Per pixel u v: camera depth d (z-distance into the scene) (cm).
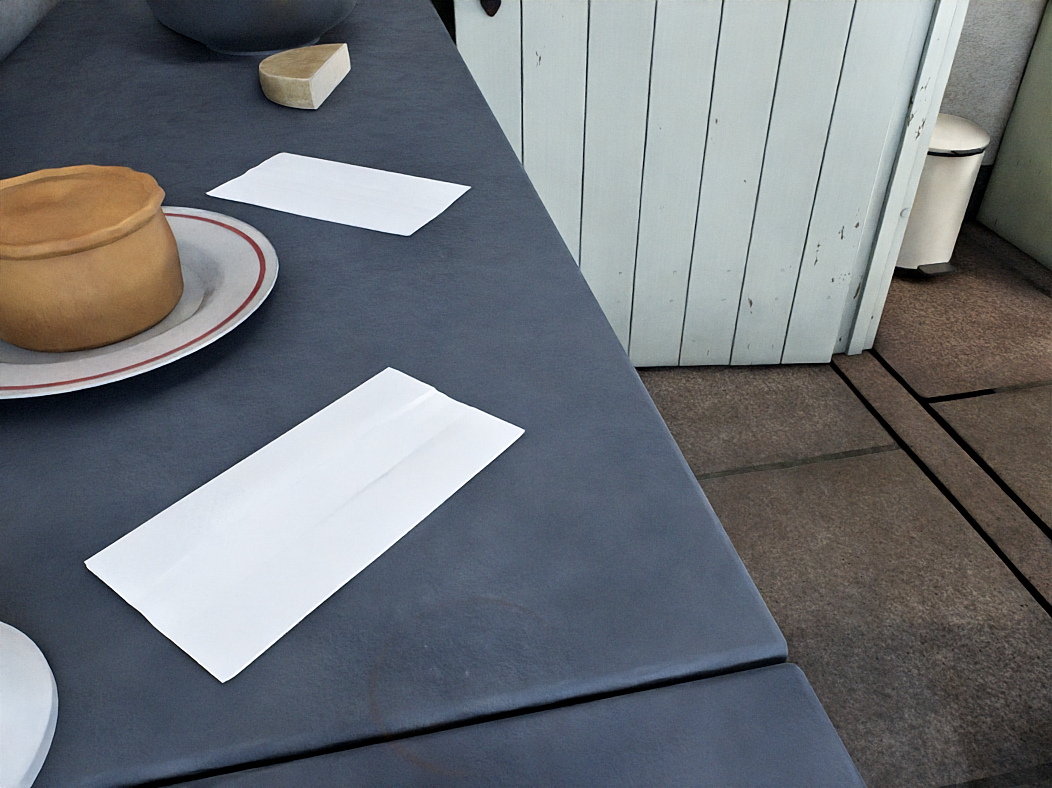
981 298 223.5
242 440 41.7
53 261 43.8
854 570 148.5
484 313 51.3
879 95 160.5
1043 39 227.8
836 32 153.4
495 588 34.3
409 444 41.3
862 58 156.3
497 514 37.7
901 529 156.4
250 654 31.5
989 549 152.6
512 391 45.0
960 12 159.1
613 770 28.2
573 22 150.4
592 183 168.3
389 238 59.4
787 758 28.5
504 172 68.9
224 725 29.4
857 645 135.9
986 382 193.5
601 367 46.8
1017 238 245.9
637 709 30.0
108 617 33.1
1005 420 182.2
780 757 28.5
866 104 161.4
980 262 239.5
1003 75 235.6
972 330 211.1
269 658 31.6
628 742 29.0
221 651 31.7
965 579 146.9
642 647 32.1
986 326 212.6
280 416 43.3
